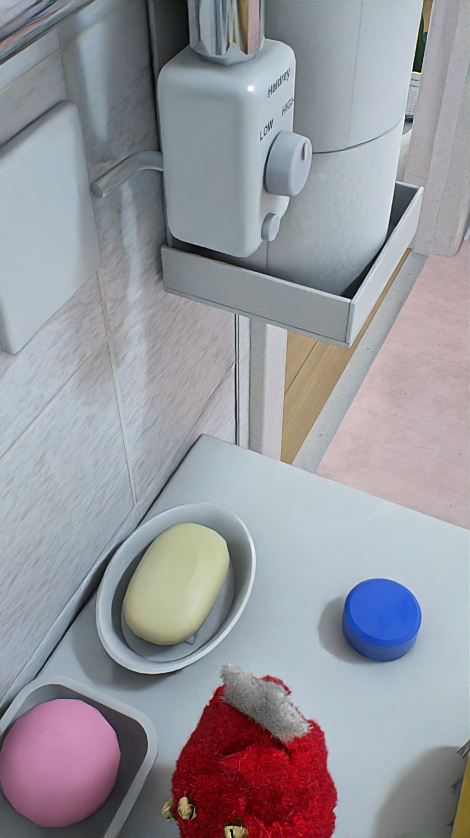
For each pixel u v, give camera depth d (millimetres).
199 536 514
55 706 421
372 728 468
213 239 360
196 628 484
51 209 341
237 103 309
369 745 462
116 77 372
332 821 381
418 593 526
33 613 468
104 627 485
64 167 340
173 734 467
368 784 448
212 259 446
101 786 408
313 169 393
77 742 405
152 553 506
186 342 546
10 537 416
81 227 366
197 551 505
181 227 363
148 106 405
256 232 355
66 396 423
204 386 603
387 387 1379
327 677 489
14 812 437
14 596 440
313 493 580
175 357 537
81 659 498
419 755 458
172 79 315
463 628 509
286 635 507
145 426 528
